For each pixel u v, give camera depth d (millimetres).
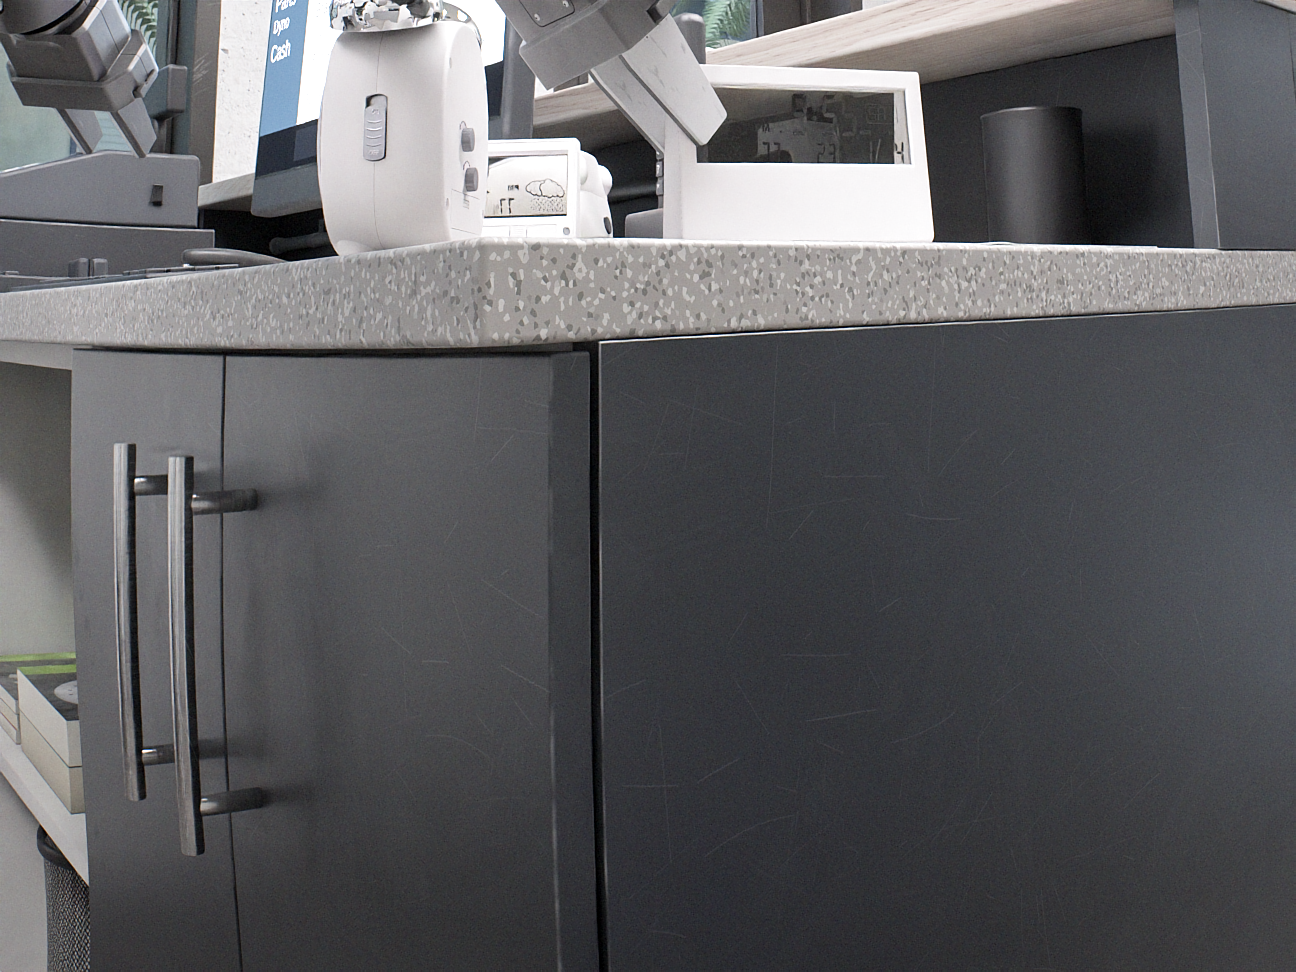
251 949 591
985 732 575
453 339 437
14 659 1335
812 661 507
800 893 484
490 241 433
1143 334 721
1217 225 804
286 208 1363
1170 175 981
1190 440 741
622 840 432
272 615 590
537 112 1348
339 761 530
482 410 474
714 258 503
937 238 1140
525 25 627
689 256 494
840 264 554
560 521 438
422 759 481
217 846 628
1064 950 593
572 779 425
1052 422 646
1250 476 787
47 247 1567
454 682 469
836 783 506
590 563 449
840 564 526
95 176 1633
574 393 450
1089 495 660
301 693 562
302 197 1329
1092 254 696
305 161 1336
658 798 446
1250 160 849
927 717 549
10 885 1311
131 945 731
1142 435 705
